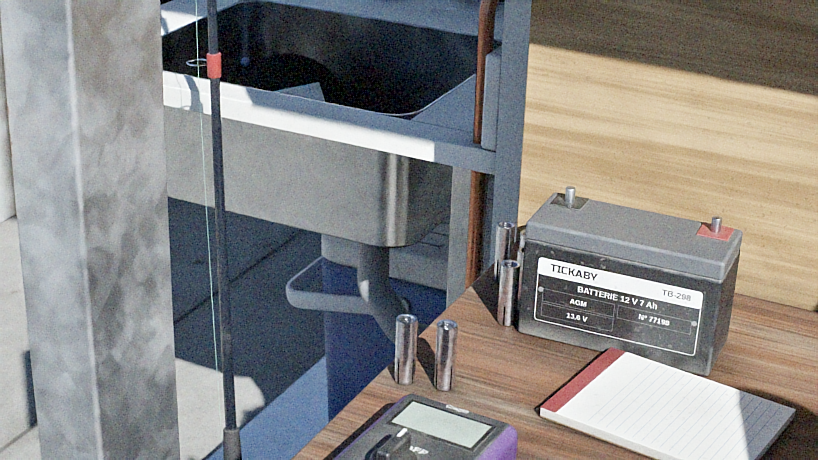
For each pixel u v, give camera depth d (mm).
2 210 945
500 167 1407
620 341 1043
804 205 1098
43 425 1026
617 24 1114
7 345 2827
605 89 1140
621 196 1170
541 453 931
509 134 1389
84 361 979
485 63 1398
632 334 1036
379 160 1531
